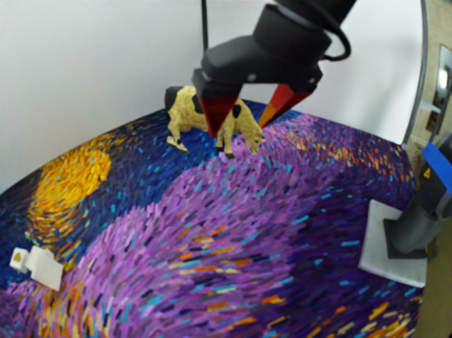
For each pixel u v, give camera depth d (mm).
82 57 421
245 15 620
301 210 279
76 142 499
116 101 583
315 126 560
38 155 385
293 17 99
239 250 226
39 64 306
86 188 330
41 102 355
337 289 153
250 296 167
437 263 439
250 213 283
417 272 109
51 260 141
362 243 201
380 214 226
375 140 470
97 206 288
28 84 297
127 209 289
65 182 342
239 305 158
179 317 143
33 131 354
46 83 350
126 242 230
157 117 672
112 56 506
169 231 255
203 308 155
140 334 114
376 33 354
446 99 99
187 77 809
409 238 138
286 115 644
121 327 116
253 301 161
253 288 176
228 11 654
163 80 715
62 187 325
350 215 253
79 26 363
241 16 633
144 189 335
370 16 336
